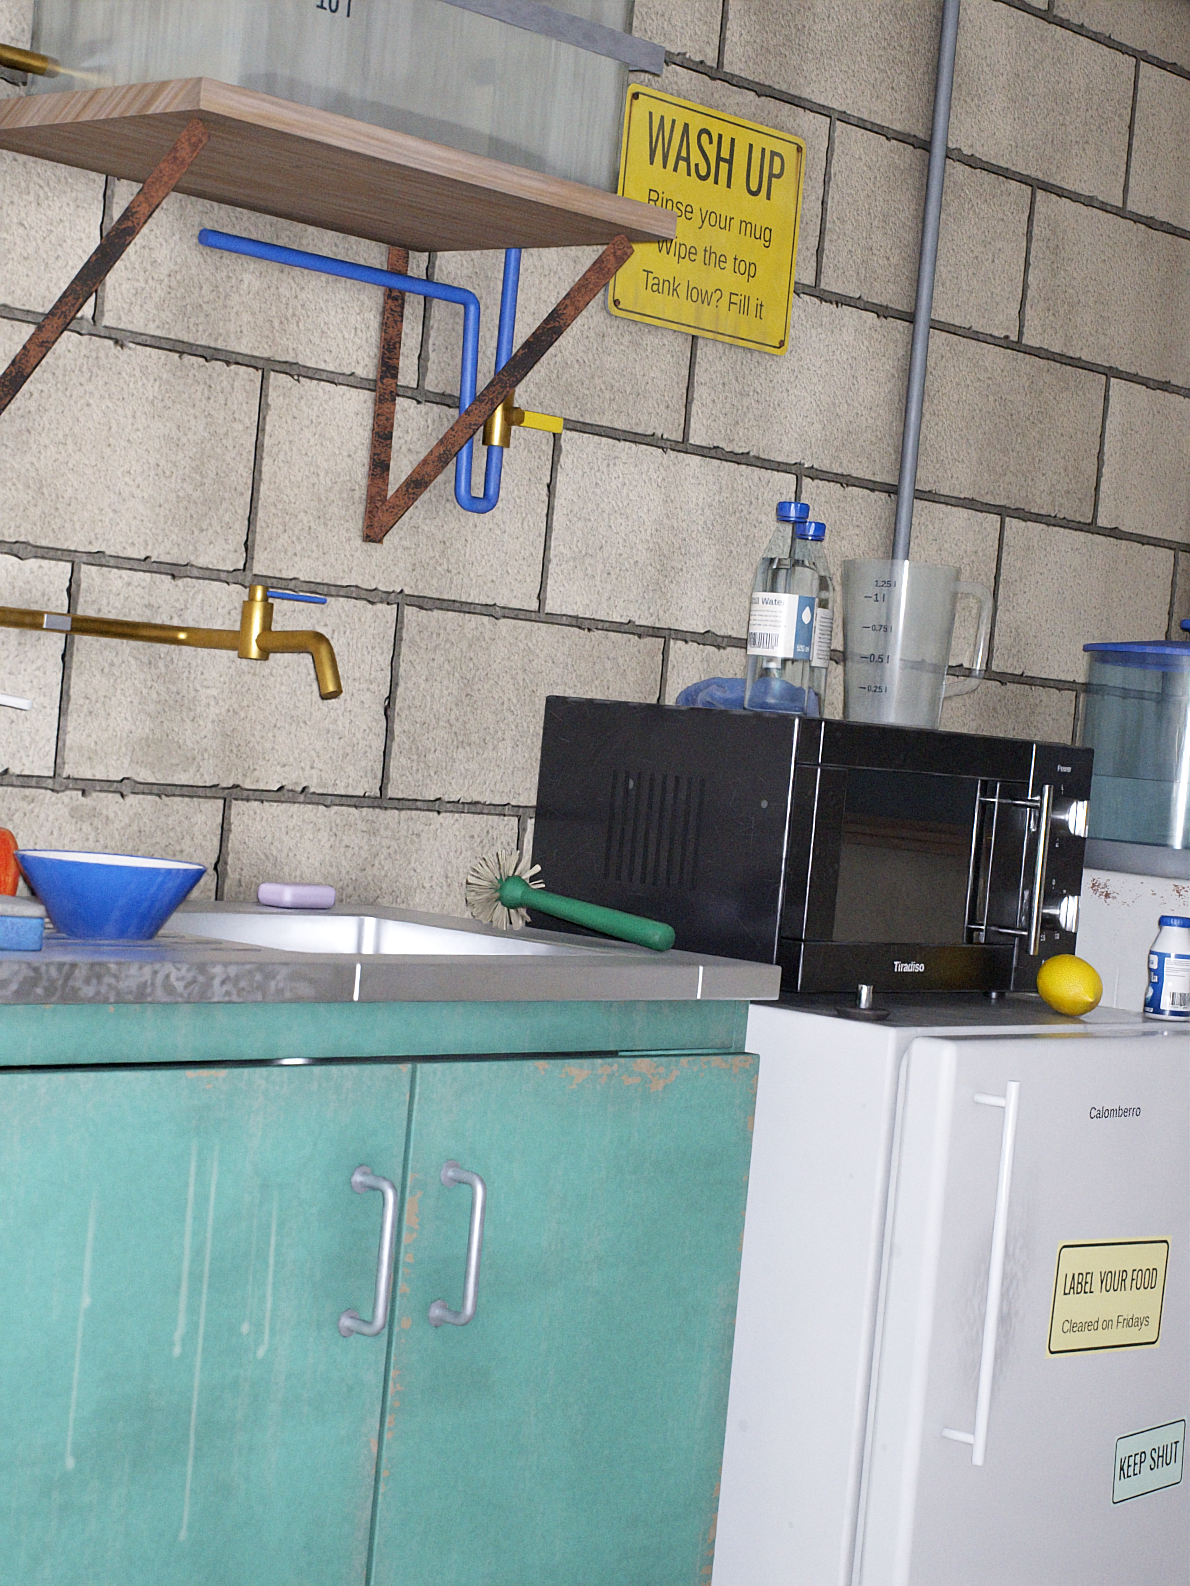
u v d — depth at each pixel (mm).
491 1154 2441
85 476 2715
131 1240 2175
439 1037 2416
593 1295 2546
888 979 2954
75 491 2709
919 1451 2719
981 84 3646
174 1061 2446
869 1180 2757
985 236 3676
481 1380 2454
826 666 3263
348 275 2898
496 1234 2453
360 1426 2358
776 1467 2813
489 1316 2455
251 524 2862
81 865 2266
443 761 3073
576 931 3042
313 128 2441
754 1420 2832
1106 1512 2957
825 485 3489
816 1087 2802
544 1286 2500
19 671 2680
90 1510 2167
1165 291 3976
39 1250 2115
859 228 3497
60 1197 2125
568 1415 2535
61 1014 2138
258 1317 2270
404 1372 2388
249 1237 2257
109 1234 2159
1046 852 3057
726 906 2915
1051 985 3052
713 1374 2671
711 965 2619
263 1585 2296
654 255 3235
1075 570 3875
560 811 3063
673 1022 2624
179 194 2768
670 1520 2644
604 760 3027
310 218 2839
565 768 3062
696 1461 2663
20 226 2642
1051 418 3809
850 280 3492
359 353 2945
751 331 3362
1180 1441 3046
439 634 3055
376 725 3001
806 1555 2785
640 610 3273
